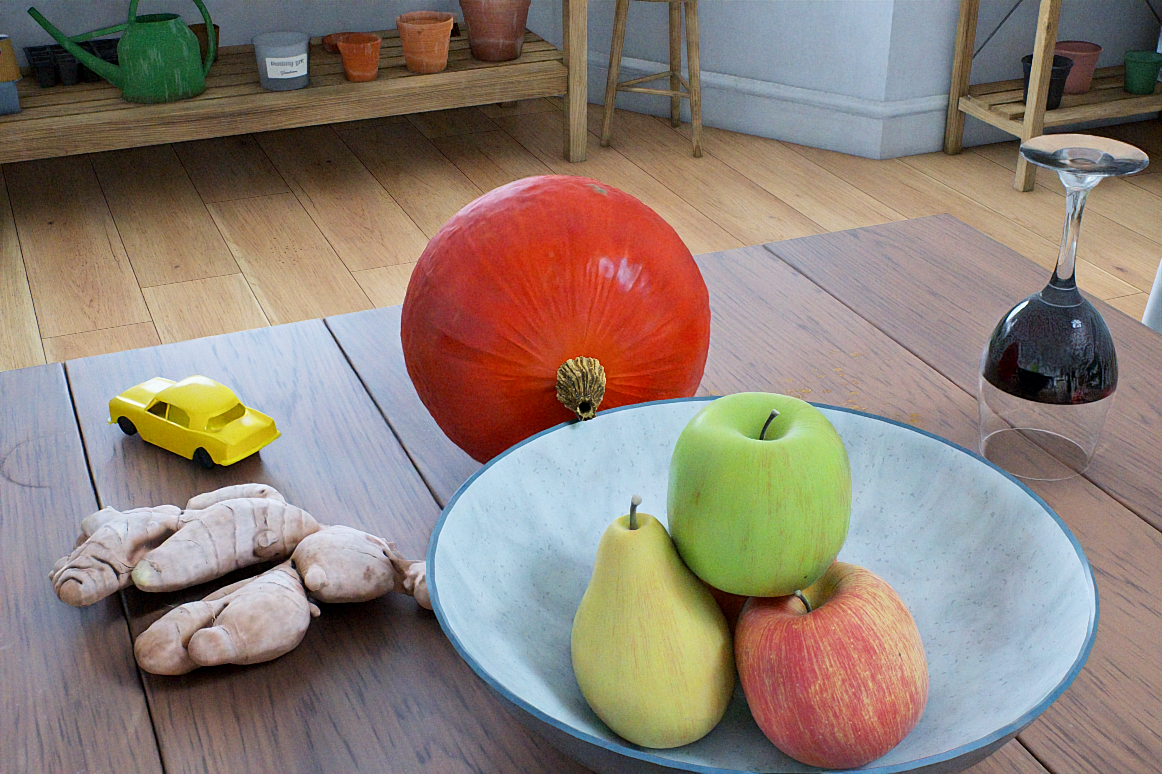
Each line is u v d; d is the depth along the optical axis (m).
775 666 0.572
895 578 0.680
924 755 0.576
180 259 3.008
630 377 0.737
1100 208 3.254
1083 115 3.320
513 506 0.674
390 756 0.625
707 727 0.601
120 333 2.701
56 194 3.342
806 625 0.569
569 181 0.762
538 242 0.730
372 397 0.911
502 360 0.728
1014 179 3.419
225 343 0.975
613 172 3.466
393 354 0.961
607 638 0.588
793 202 3.290
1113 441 0.859
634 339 0.733
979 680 0.608
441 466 0.835
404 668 0.676
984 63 3.555
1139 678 0.669
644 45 3.805
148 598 0.724
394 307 1.025
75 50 3.098
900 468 0.699
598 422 0.710
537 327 0.723
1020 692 0.576
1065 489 0.812
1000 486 0.661
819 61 3.544
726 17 3.639
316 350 0.966
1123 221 3.185
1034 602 0.617
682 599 0.589
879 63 3.459
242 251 3.044
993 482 0.664
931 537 0.680
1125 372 0.936
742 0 3.596
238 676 0.671
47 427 0.876
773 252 1.113
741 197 3.318
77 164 3.522
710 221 3.189
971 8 3.404
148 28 3.118
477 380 0.737
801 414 0.588
